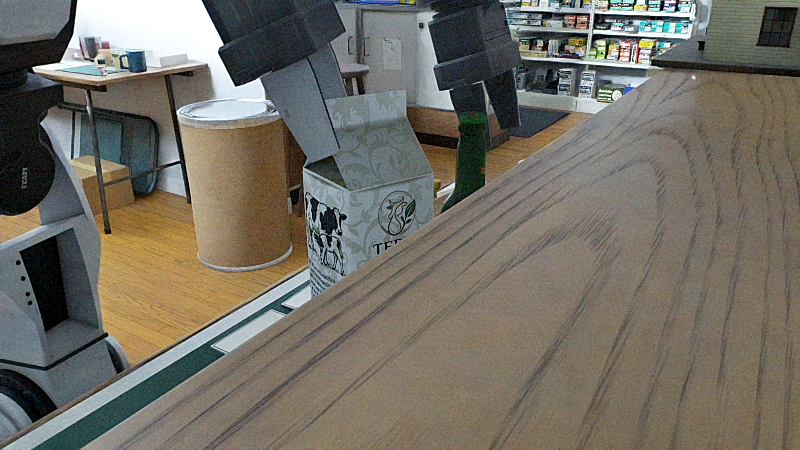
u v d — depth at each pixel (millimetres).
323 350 120
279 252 2743
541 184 211
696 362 117
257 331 634
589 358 118
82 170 3287
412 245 165
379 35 4448
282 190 2692
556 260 157
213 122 2413
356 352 120
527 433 99
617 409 104
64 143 4034
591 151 248
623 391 109
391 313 133
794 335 125
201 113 2523
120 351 967
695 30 5266
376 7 4362
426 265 154
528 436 98
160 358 599
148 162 3489
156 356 604
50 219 889
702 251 162
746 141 263
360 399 107
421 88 4387
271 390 109
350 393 108
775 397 107
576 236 171
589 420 102
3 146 735
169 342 2166
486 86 653
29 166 779
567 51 5561
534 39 5762
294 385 110
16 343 822
